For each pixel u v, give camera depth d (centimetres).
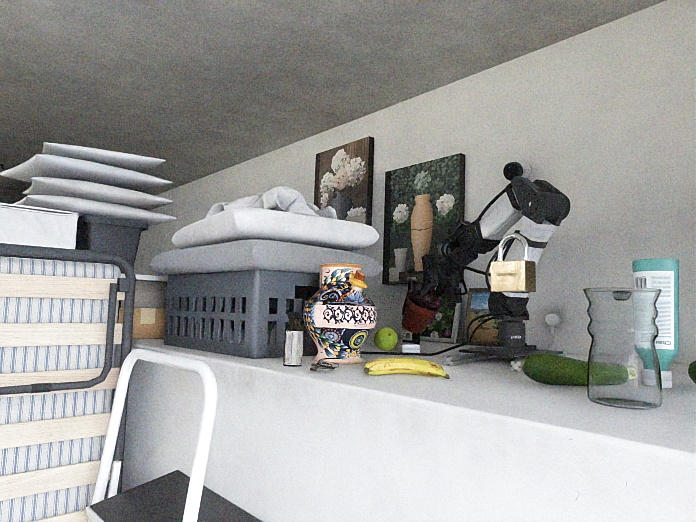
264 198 141.4
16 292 118.7
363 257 142.2
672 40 149.6
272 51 187.3
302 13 162.6
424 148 217.3
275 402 95.6
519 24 165.7
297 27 170.8
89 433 127.0
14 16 169.8
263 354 119.3
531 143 180.3
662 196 148.1
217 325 129.8
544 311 171.7
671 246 145.4
